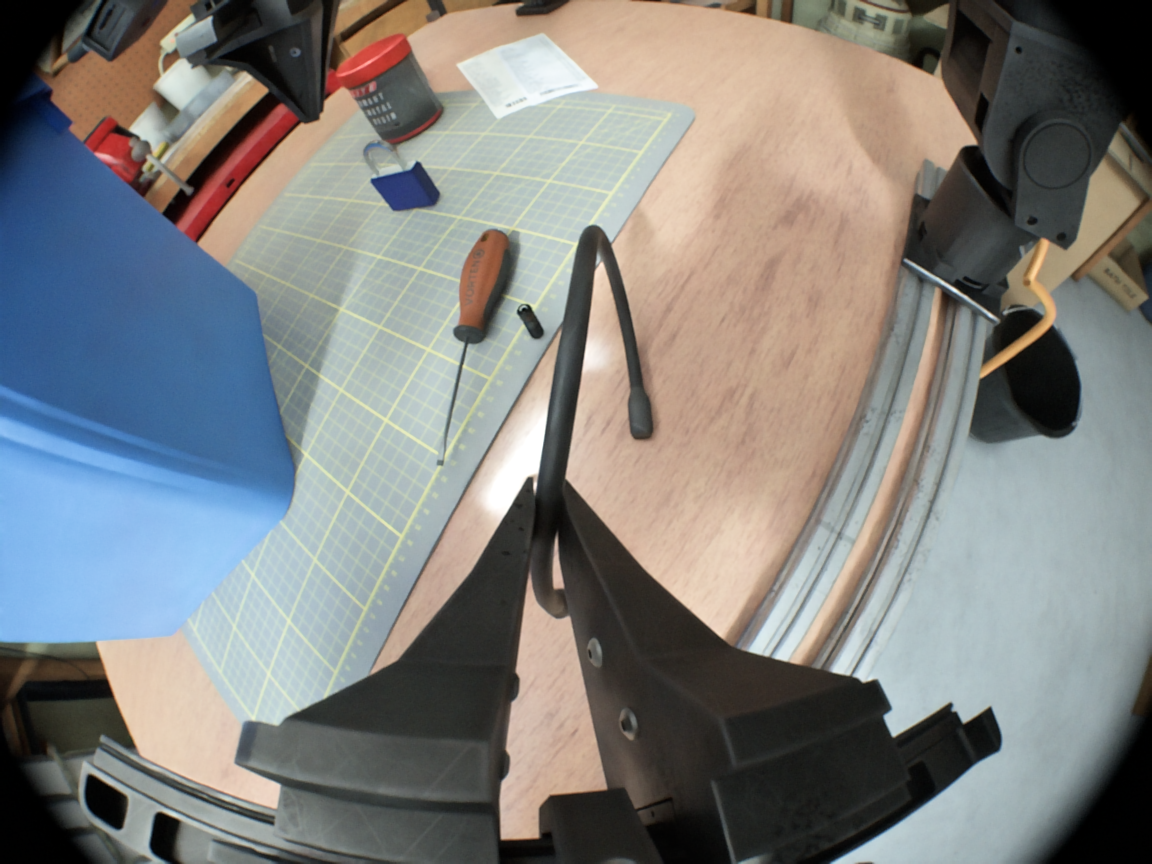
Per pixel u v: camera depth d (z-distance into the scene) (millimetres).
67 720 621
